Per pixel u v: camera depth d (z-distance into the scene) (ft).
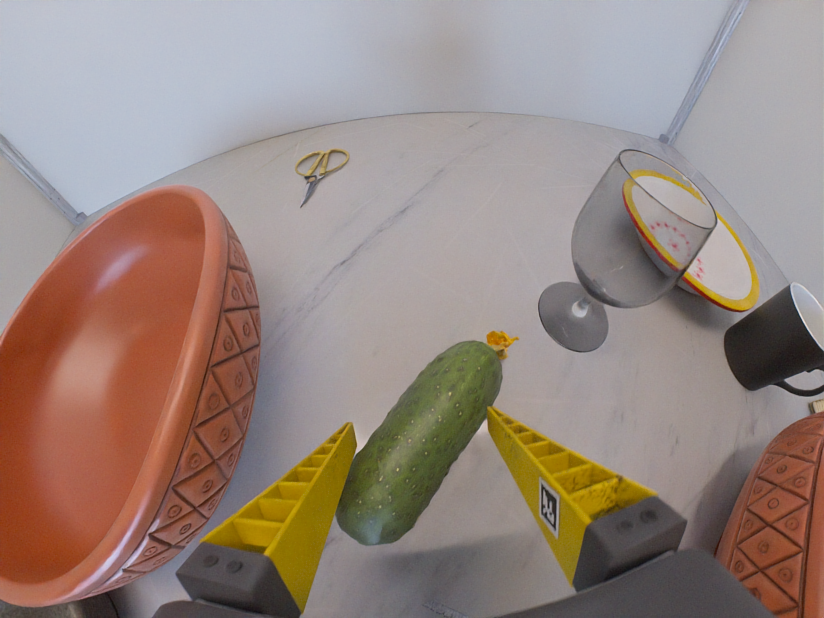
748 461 0.478
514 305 0.747
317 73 1.048
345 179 1.029
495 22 0.908
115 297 0.601
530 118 1.378
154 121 0.933
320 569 0.443
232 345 0.365
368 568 0.451
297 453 0.568
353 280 0.788
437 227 0.885
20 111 0.482
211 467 0.303
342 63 1.031
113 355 0.584
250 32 0.764
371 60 1.045
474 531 0.491
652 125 1.394
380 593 0.423
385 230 0.880
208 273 0.343
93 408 0.490
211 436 0.304
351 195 0.975
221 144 1.224
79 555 0.222
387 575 0.444
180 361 0.278
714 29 0.696
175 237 0.626
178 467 0.245
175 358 0.612
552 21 0.879
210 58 0.798
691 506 0.454
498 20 0.897
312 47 0.921
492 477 0.547
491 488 0.535
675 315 0.732
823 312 0.382
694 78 1.001
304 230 0.893
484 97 1.299
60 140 0.713
